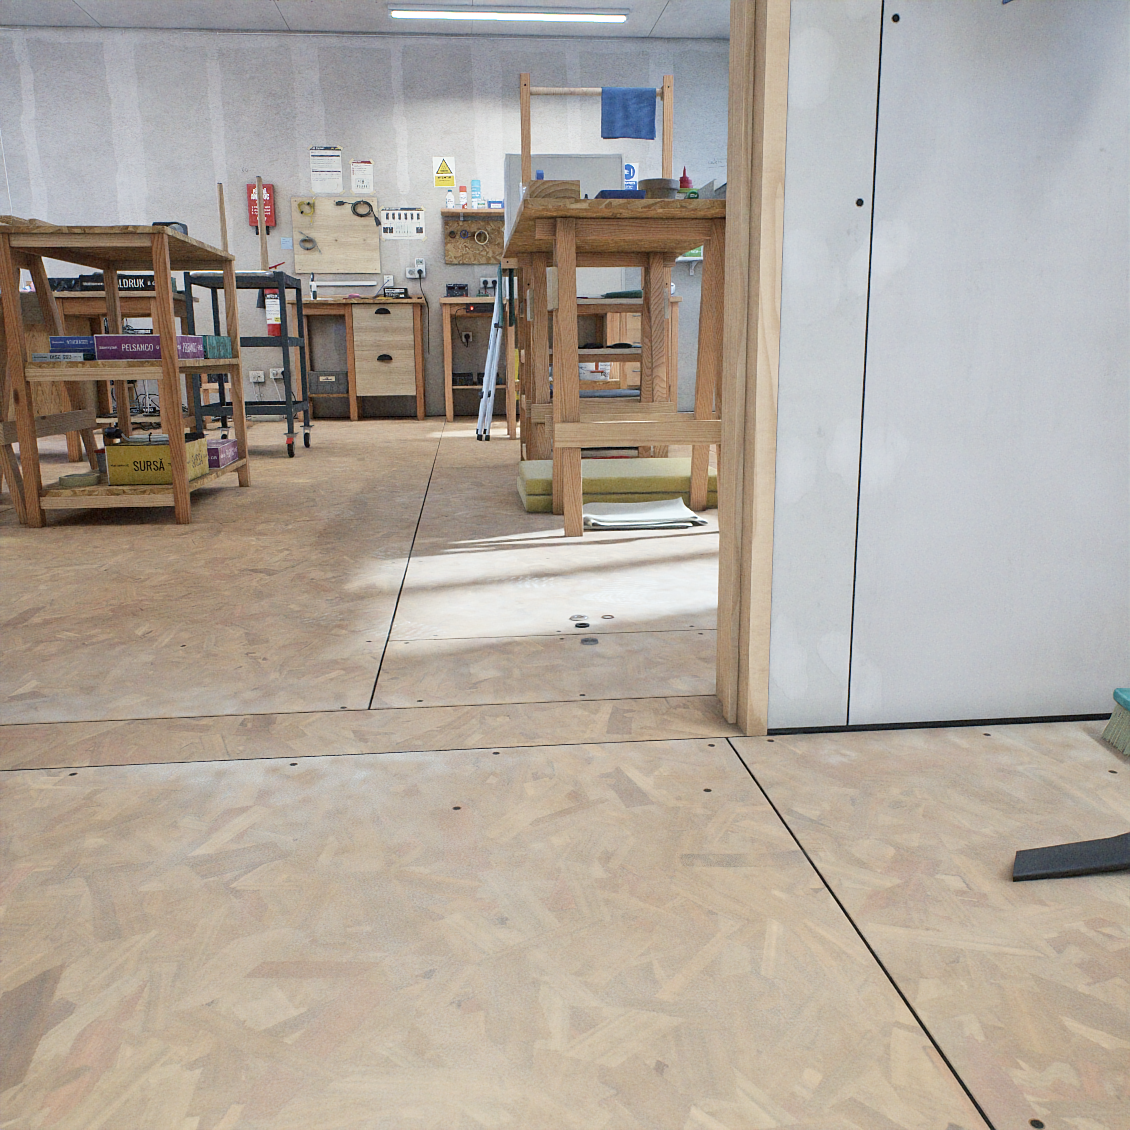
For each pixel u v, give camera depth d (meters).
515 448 4.865
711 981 0.747
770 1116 0.615
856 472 1.168
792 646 1.203
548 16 6.359
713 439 2.555
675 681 1.423
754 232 1.124
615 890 0.874
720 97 7.105
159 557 2.332
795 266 1.114
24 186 6.791
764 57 1.069
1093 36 1.095
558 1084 0.643
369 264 7.089
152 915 0.842
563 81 6.985
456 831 0.984
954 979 0.746
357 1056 0.671
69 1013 0.718
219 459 3.222
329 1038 0.689
